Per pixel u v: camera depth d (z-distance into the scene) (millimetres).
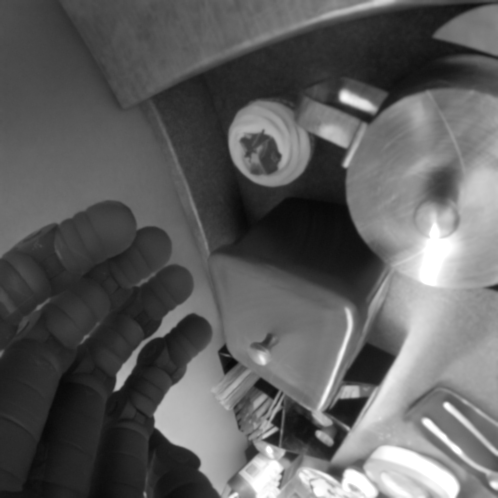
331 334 134
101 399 75
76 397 70
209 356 360
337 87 81
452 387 133
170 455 81
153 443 92
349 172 79
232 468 698
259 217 233
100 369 81
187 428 433
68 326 66
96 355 80
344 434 326
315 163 145
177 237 244
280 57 105
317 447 369
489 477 106
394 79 64
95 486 67
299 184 170
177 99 160
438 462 173
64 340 67
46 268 50
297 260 142
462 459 138
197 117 174
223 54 75
